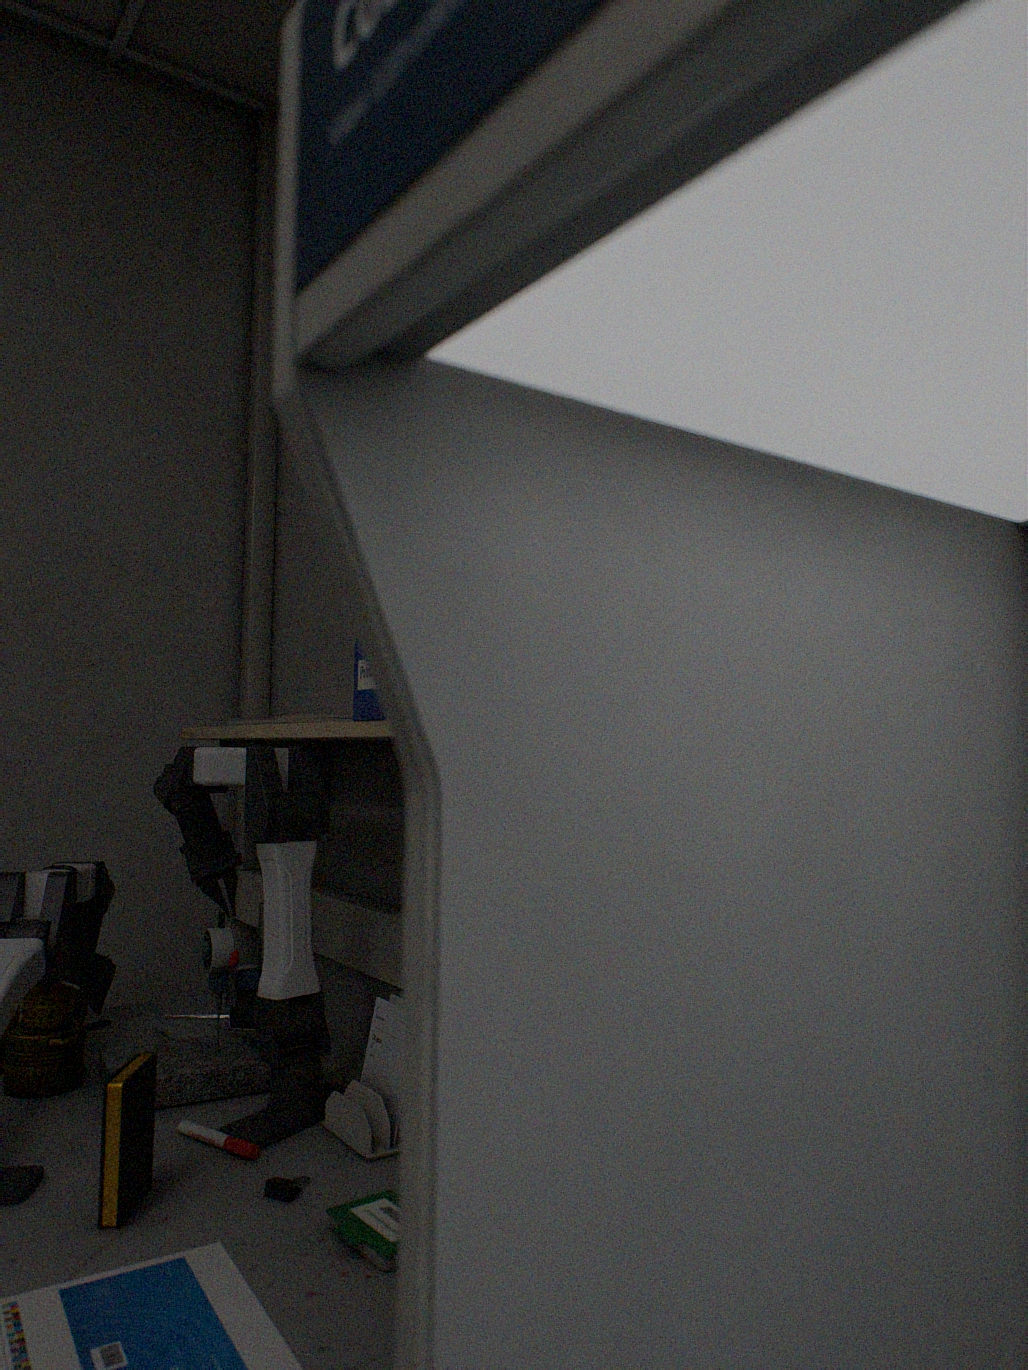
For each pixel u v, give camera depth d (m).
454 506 0.383
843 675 0.523
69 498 1.858
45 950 1.270
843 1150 0.501
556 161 0.227
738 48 0.190
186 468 1.992
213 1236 0.936
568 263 0.299
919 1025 0.545
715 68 0.196
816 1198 0.487
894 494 0.560
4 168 1.824
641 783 0.433
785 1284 0.470
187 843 1.496
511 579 0.398
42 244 1.855
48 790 1.809
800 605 0.505
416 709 0.368
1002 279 0.314
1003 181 0.261
